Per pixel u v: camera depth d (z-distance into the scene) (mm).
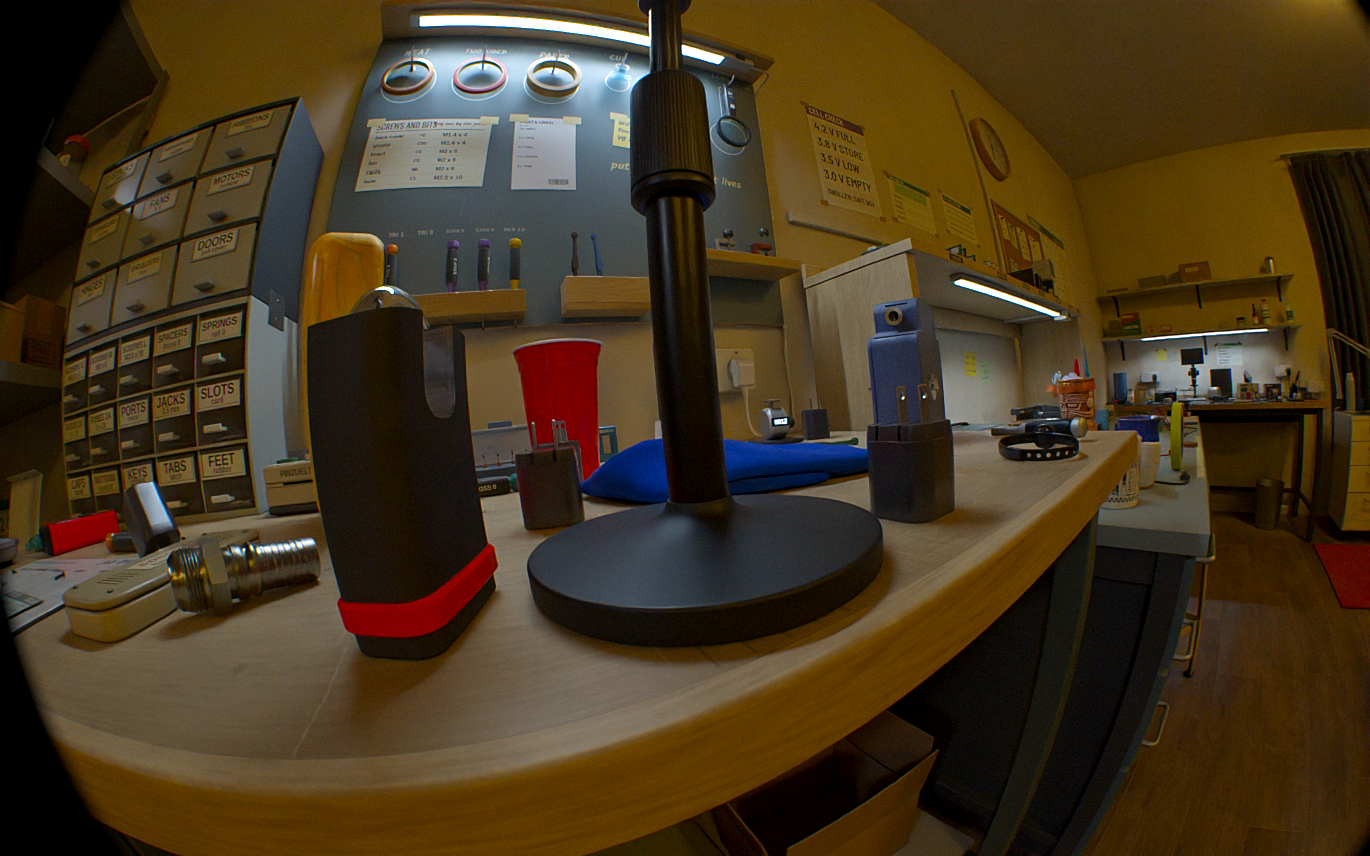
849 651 91
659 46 142
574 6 482
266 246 274
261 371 295
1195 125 1192
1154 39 766
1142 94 1182
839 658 89
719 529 140
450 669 82
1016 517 161
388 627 78
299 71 302
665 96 135
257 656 62
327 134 374
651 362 693
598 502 295
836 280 757
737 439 778
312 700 55
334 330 75
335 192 393
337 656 76
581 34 551
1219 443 1732
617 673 87
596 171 615
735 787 74
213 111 204
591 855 380
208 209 196
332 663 72
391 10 321
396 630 79
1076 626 348
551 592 108
